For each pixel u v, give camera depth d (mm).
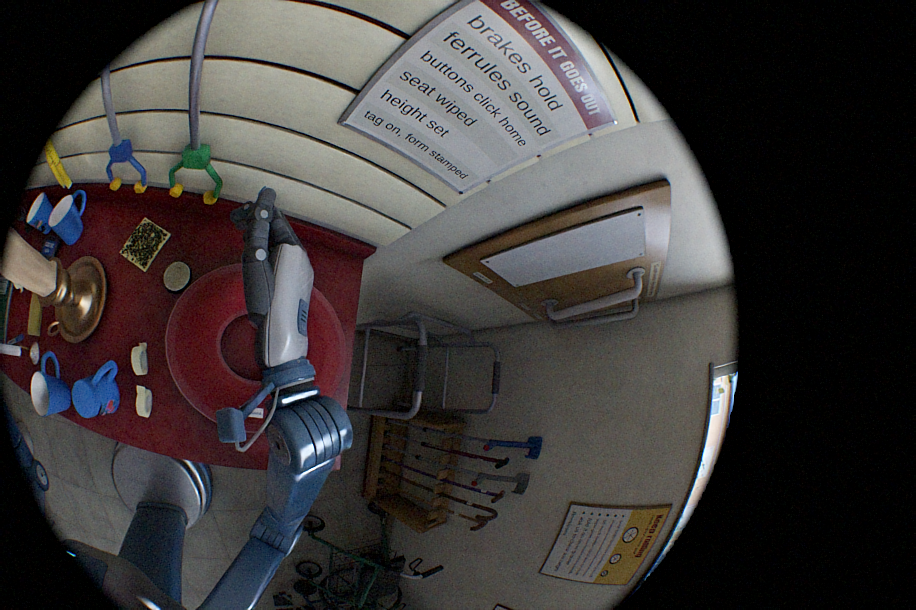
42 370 116
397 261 660
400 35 97
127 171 217
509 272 557
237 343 459
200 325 365
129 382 315
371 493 1406
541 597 355
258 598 212
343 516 1362
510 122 174
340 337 514
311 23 76
